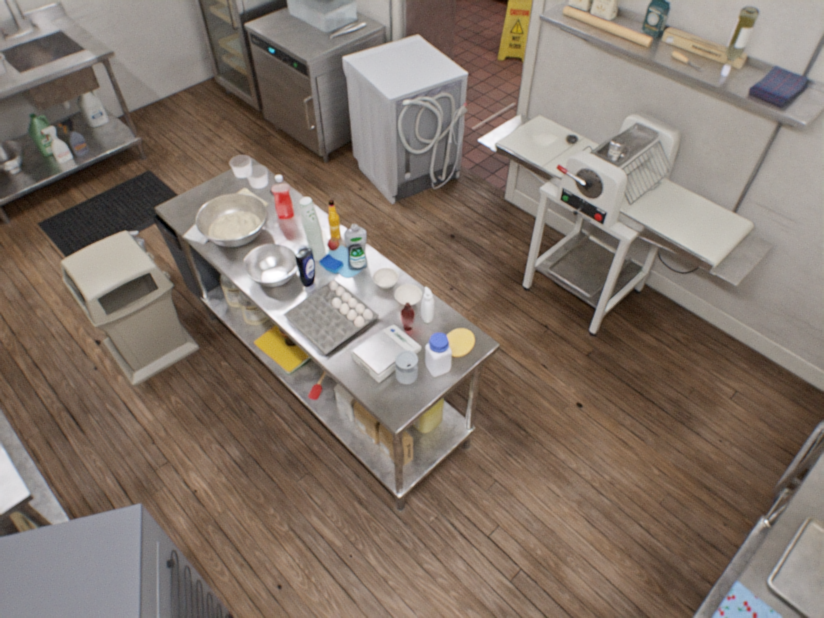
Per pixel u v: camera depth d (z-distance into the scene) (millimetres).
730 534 3023
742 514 3088
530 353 3732
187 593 2035
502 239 4375
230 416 3456
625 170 3186
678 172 3488
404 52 4341
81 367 3674
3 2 4350
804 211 3090
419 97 4065
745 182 3233
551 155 3521
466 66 5923
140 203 4619
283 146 5098
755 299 3567
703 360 3695
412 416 2416
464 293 4046
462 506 3118
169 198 4656
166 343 3606
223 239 2885
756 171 3129
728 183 3304
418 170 4527
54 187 4762
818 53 2658
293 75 4476
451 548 2983
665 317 3910
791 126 2914
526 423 3423
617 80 3456
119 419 3446
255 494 3161
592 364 3678
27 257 4271
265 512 3100
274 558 2955
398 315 2747
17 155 4629
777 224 3229
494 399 3523
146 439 3365
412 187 4632
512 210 4575
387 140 4236
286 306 2782
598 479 3209
